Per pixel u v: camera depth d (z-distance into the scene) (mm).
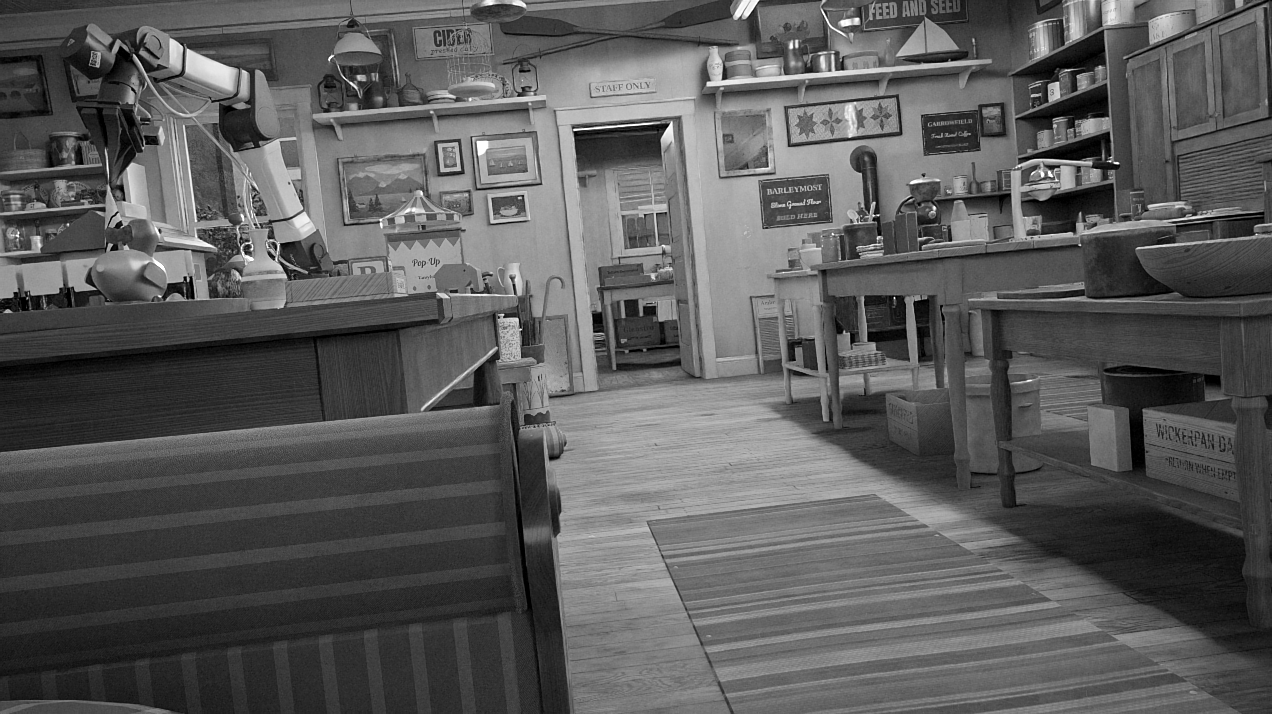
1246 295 1816
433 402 1079
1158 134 5107
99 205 6549
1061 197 6550
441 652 590
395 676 589
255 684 582
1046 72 6545
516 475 695
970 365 6431
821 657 1800
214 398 883
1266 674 1568
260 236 1250
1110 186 5825
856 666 1745
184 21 6766
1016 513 2680
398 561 569
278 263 1262
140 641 568
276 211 1812
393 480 578
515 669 595
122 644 568
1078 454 2461
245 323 827
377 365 887
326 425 625
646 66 7065
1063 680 1608
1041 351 2474
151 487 575
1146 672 1608
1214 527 2378
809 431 4395
